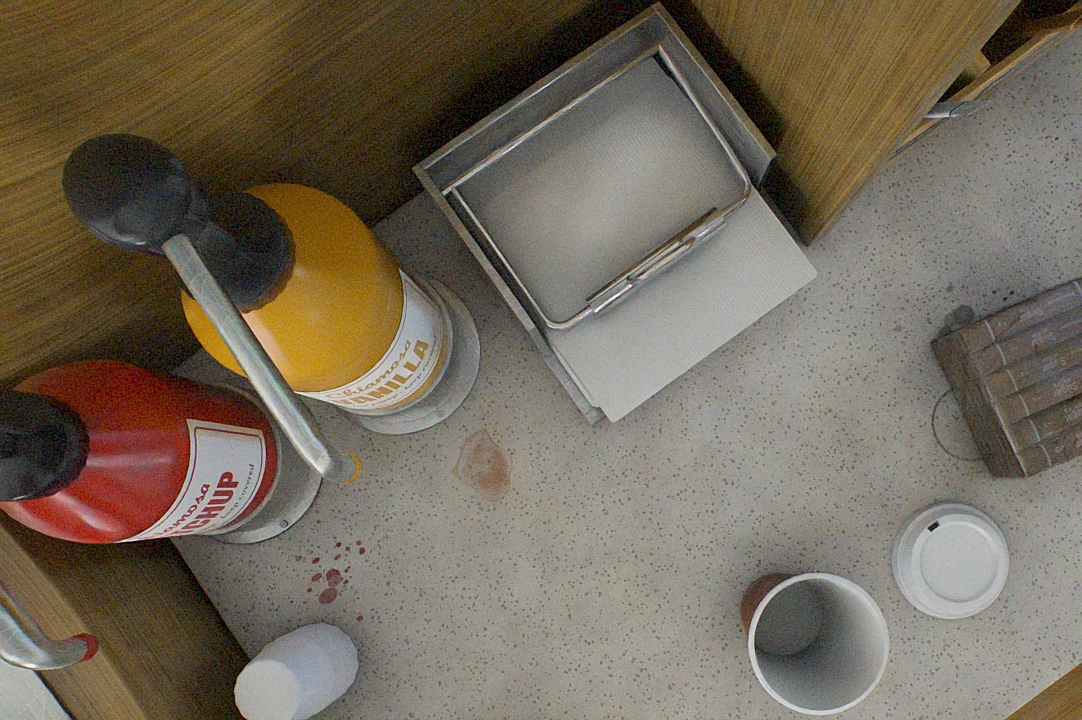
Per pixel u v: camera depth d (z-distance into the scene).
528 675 0.467
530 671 0.467
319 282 0.288
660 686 0.466
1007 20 0.481
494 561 0.471
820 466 0.473
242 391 0.433
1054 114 0.484
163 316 0.423
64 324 0.378
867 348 0.477
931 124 0.443
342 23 0.316
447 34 0.364
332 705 0.467
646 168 0.434
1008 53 0.480
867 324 0.478
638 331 0.429
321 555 0.472
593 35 0.448
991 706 0.464
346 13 0.313
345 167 0.410
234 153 0.344
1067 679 1.348
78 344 0.398
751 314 0.429
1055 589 0.468
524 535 0.472
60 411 0.295
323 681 0.418
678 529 0.471
